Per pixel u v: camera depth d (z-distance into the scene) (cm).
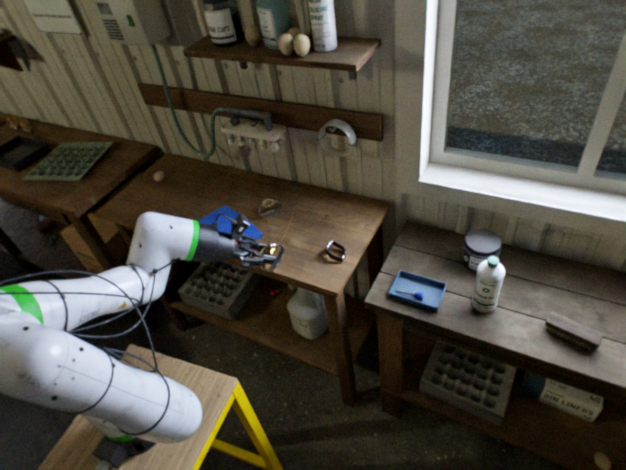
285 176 178.8
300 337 194.8
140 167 214.8
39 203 185.8
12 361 59.0
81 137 220.8
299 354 188.6
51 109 232.7
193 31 151.5
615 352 113.1
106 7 144.2
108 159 201.0
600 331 117.9
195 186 181.1
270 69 144.7
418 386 173.2
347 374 173.0
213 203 171.0
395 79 125.4
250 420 135.2
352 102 139.3
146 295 104.0
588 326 119.4
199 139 188.2
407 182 147.6
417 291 135.3
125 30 147.2
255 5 131.1
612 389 109.1
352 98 138.3
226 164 192.2
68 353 62.7
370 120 135.8
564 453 149.3
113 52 178.1
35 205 196.2
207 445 113.0
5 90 241.3
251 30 122.9
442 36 120.5
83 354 65.9
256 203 167.3
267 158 176.8
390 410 185.0
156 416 83.2
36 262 265.9
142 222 102.9
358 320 197.1
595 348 114.7
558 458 148.4
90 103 211.3
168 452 109.8
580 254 136.9
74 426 118.3
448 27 118.2
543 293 129.0
